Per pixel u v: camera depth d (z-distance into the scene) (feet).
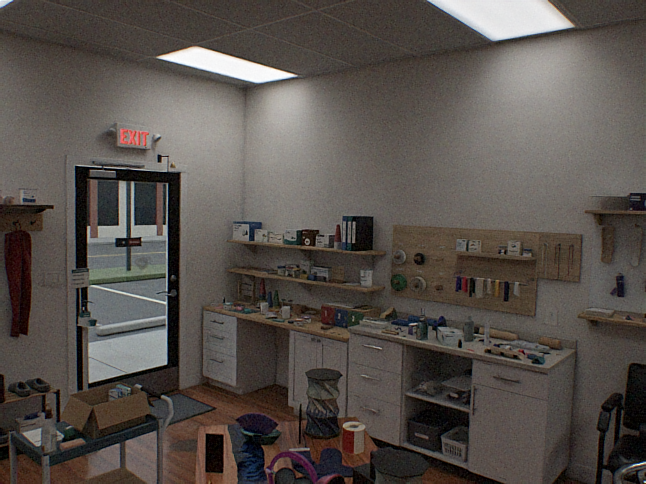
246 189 18.690
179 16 11.520
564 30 11.775
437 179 13.997
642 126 10.966
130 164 15.283
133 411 9.045
